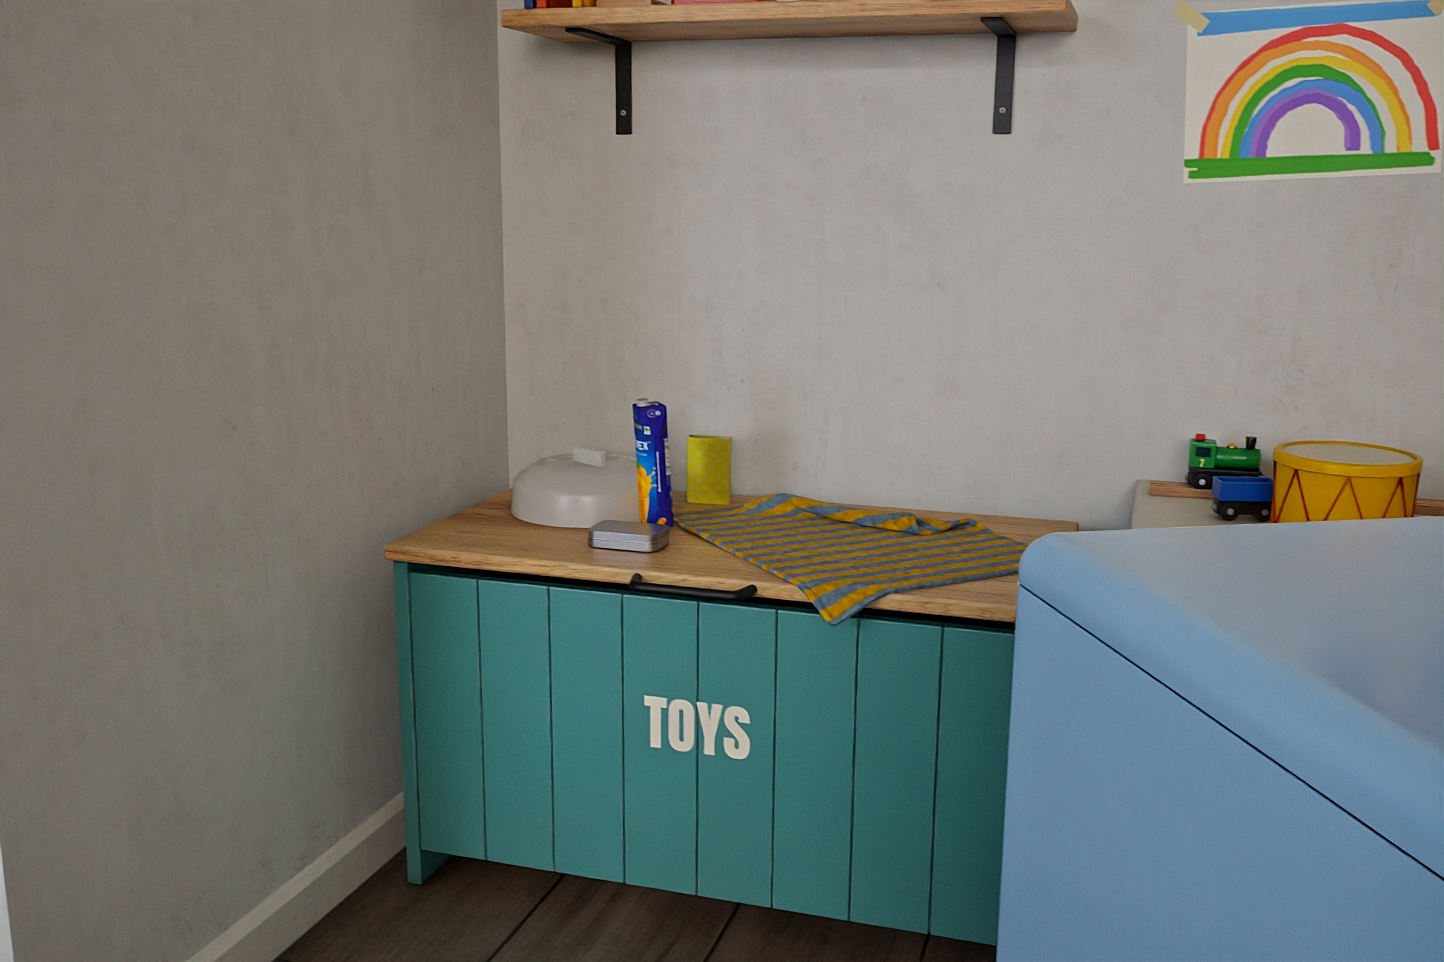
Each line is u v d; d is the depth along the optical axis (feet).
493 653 5.546
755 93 6.293
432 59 6.043
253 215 4.933
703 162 6.433
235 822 5.095
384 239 5.778
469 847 5.777
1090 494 6.215
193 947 4.914
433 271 6.188
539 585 5.424
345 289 5.527
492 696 5.589
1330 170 5.642
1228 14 5.636
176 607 4.692
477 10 6.399
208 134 4.670
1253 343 5.877
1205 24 5.668
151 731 4.617
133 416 4.425
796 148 6.289
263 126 4.950
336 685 5.679
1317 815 1.426
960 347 6.253
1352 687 1.486
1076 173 5.949
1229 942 1.600
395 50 5.751
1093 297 6.035
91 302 4.213
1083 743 1.959
